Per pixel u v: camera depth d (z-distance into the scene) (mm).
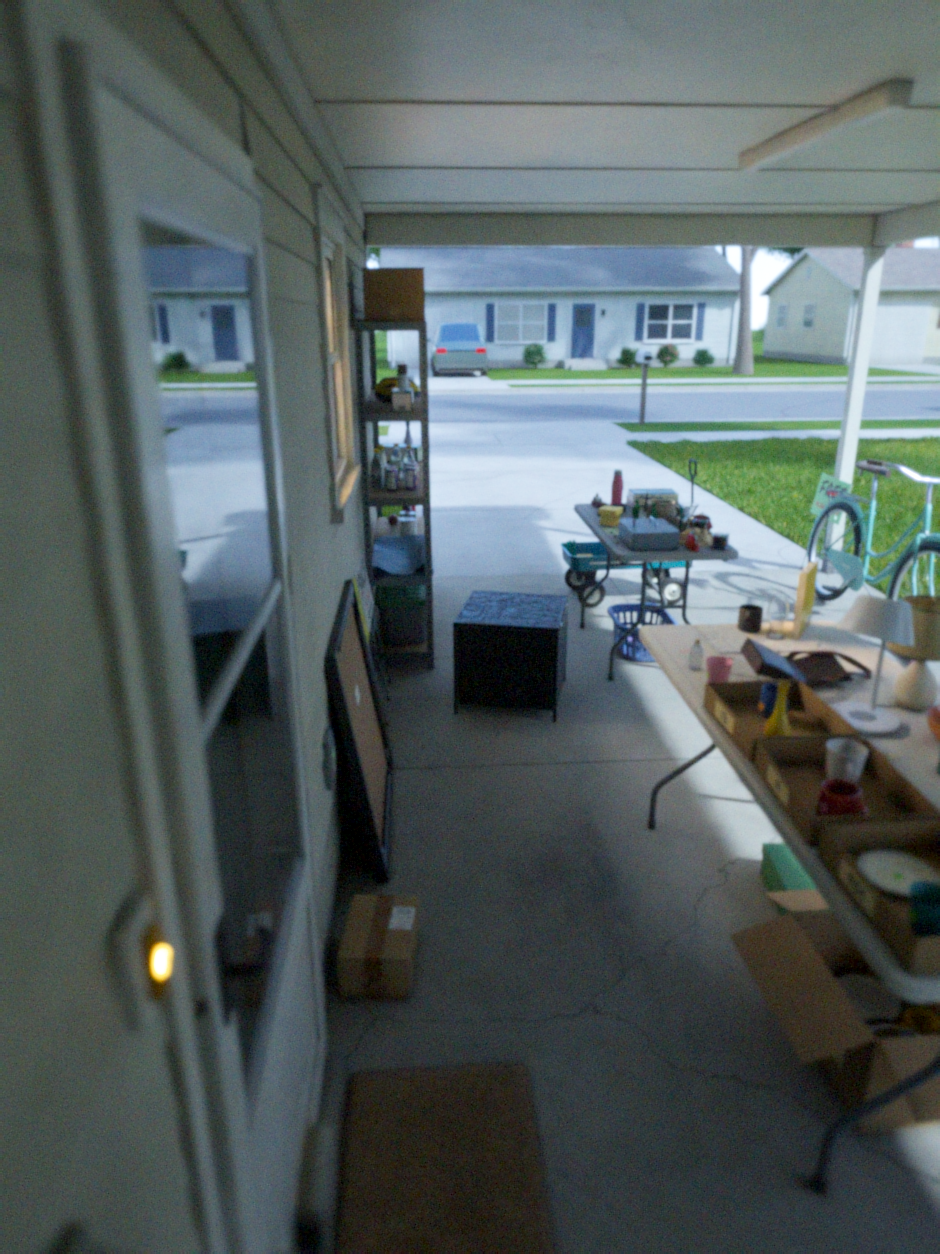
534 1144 1993
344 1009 2398
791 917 2325
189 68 1246
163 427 936
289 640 1790
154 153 928
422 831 3229
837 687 2628
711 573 6464
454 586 6180
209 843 1088
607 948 2625
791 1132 2030
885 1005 2357
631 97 2614
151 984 862
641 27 1984
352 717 2941
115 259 792
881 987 2379
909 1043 1924
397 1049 2266
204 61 1340
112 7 925
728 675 2593
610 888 2901
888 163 3763
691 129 3063
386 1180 1905
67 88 744
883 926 1564
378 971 2400
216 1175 1159
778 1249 1776
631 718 4131
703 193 4647
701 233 5595
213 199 1201
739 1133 2028
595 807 3382
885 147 3407
